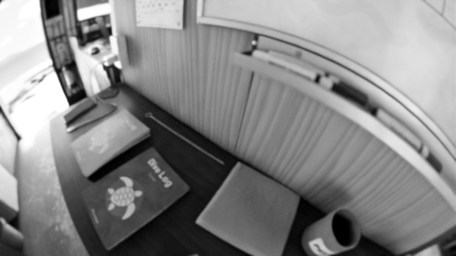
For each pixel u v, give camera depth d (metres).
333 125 0.200
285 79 0.143
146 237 0.229
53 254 0.538
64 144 0.343
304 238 0.234
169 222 0.258
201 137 0.425
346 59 0.134
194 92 0.364
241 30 0.214
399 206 0.149
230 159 0.381
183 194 0.302
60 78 1.500
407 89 0.093
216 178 0.339
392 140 0.091
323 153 0.233
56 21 0.991
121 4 0.354
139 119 0.455
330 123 0.202
